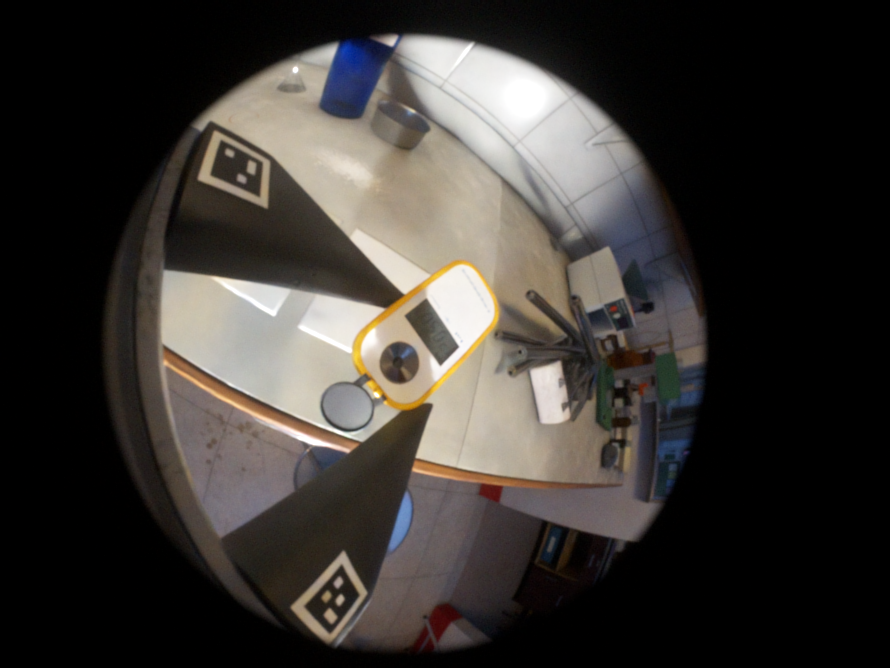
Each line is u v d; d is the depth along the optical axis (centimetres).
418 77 24.5
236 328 12.5
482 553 112.6
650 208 26.2
